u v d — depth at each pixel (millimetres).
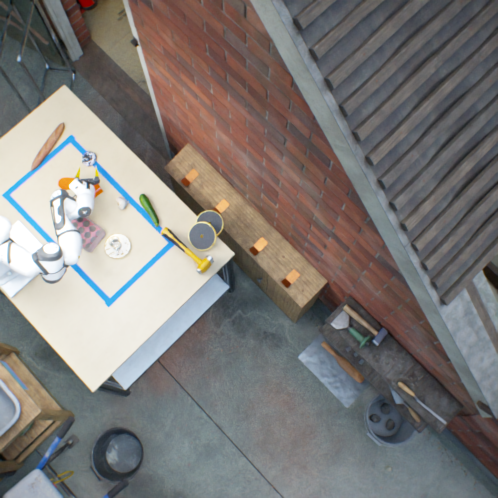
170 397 4053
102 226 3389
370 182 2078
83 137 3521
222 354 4121
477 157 2248
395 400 3540
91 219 3399
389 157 2084
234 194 3660
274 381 4077
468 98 2145
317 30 1818
